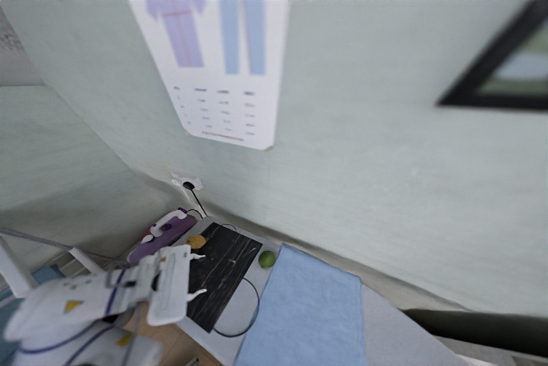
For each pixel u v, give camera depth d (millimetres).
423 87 181
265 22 199
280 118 290
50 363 249
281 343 385
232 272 524
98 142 833
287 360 362
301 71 222
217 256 570
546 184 196
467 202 254
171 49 282
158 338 873
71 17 330
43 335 249
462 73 162
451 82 170
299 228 586
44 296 262
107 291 296
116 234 1123
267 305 450
